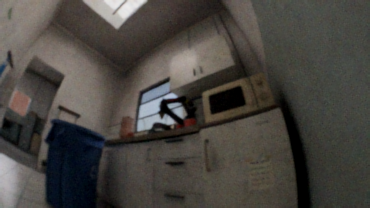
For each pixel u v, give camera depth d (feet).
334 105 0.576
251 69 4.652
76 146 2.624
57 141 2.233
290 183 1.226
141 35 8.846
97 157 3.306
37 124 9.123
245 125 2.083
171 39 9.302
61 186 1.774
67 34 7.045
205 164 2.013
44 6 3.179
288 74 1.595
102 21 7.257
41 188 1.762
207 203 1.736
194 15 7.757
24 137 6.081
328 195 0.502
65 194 1.726
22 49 3.128
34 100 9.408
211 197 1.766
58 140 2.283
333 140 0.602
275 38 1.566
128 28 8.177
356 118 0.317
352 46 0.266
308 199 1.022
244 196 1.511
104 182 3.865
